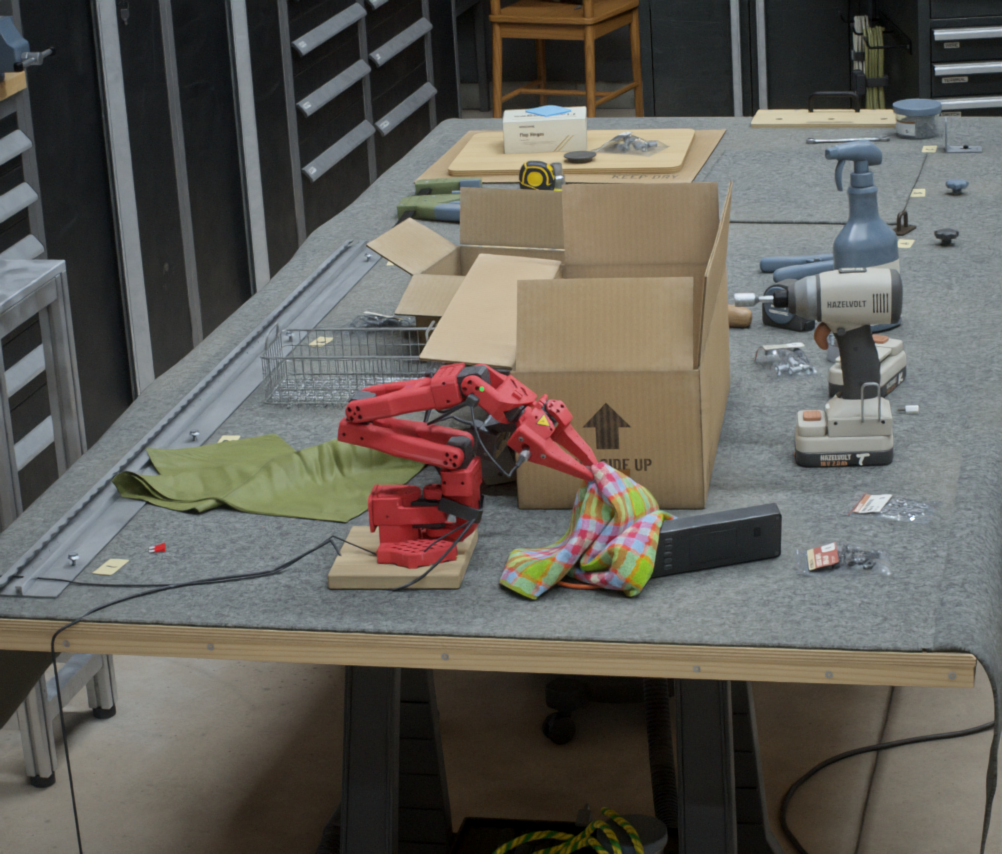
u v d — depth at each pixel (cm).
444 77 807.1
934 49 577.0
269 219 647.8
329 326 372.0
